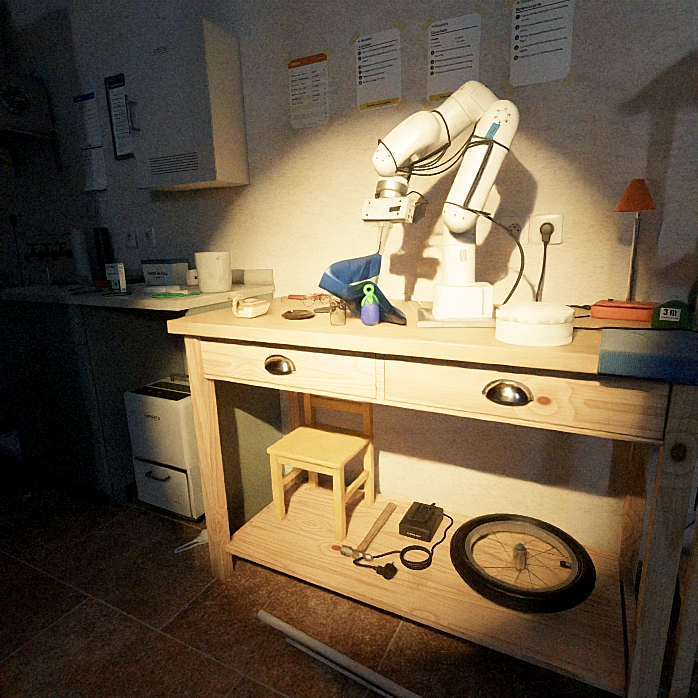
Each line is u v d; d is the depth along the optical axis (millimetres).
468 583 1244
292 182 1693
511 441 1537
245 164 1743
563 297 1366
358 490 1794
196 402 1368
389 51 1433
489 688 1126
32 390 1954
